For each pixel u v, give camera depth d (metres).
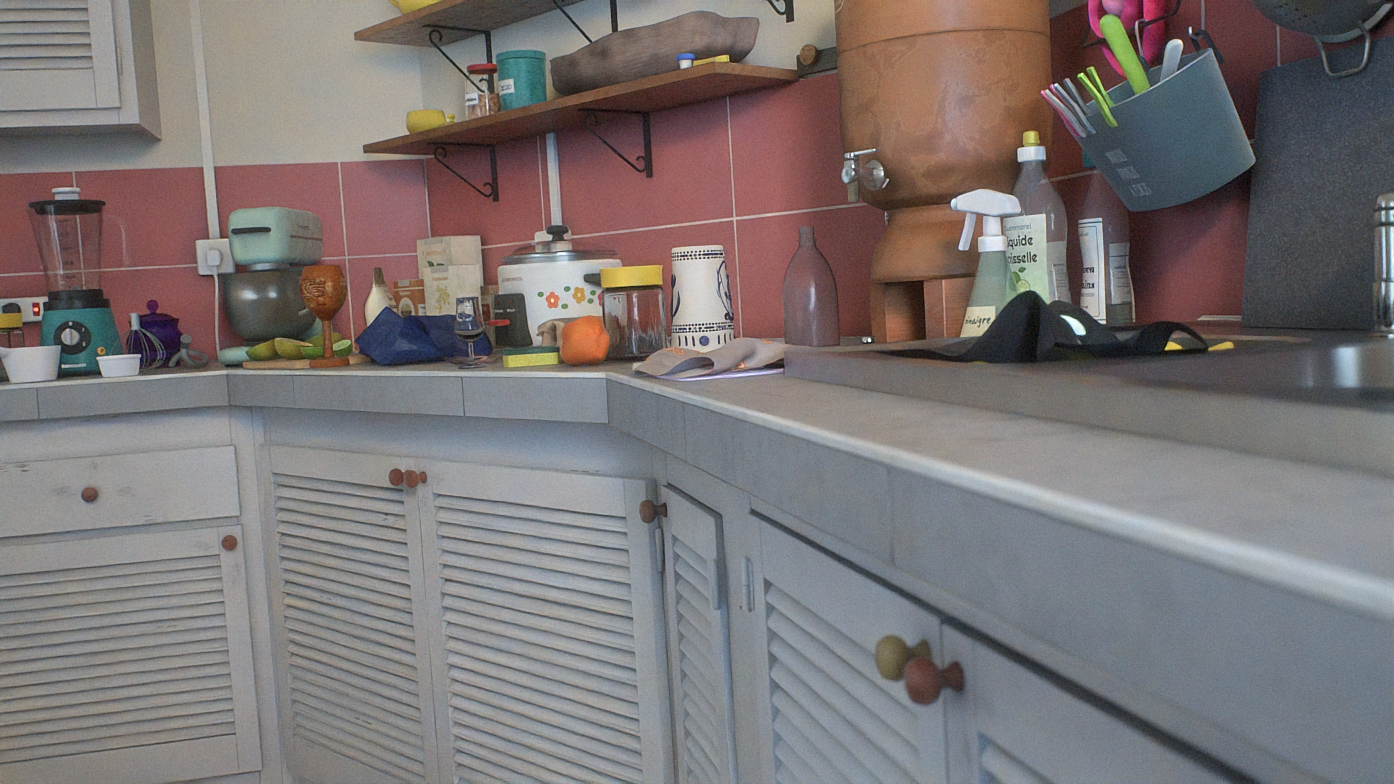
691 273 2.072
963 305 1.795
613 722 1.970
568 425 2.012
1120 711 0.696
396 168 3.295
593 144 2.832
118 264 3.161
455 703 2.283
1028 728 0.780
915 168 1.782
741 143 2.517
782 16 2.427
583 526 1.993
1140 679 0.542
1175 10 1.561
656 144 2.689
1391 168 1.289
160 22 3.161
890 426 0.936
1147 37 1.638
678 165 2.648
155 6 3.157
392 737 2.450
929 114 1.762
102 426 2.700
